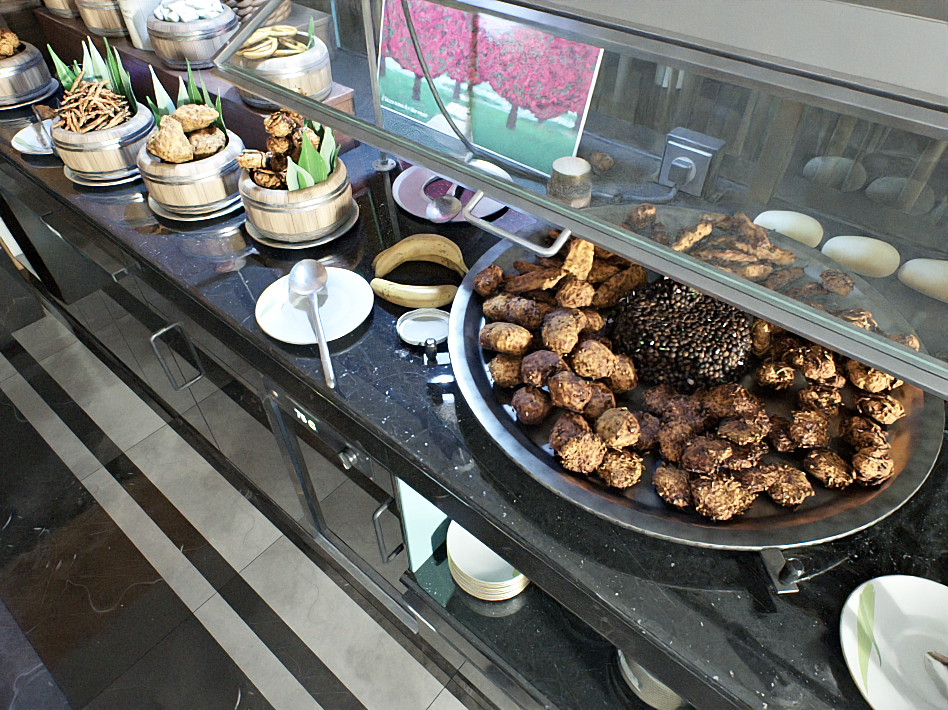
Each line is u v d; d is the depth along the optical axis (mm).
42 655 1471
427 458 746
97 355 2185
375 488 1105
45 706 1393
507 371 743
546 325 748
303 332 884
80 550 1661
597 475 676
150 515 1736
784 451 690
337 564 1633
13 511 1744
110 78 1189
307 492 1450
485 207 1136
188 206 1075
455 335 812
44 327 2288
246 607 1552
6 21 1573
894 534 674
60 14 1534
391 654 1473
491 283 842
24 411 2003
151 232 1084
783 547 601
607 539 669
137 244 1059
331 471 1226
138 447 1902
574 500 636
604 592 630
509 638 1088
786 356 774
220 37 1279
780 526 618
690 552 659
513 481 721
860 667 563
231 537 1688
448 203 1121
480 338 795
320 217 1011
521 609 1124
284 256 1034
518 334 737
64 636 1502
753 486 637
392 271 1005
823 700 558
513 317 778
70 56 1601
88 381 2097
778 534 610
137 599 1567
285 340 863
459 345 799
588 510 630
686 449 664
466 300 864
